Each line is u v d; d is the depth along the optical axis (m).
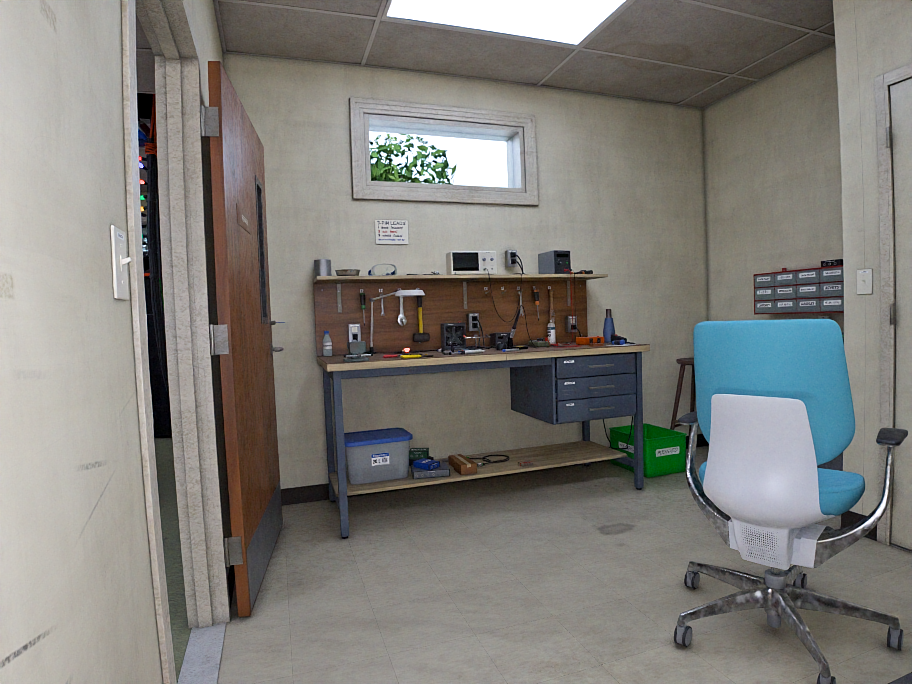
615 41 3.052
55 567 0.540
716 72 3.469
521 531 2.683
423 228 3.424
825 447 1.446
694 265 4.136
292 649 1.743
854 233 2.382
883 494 1.488
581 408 3.057
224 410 1.892
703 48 3.142
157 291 3.692
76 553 0.599
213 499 1.887
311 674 1.610
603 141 3.835
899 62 2.135
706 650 1.645
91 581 0.639
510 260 3.568
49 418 0.553
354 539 2.654
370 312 3.306
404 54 3.137
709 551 2.349
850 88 2.346
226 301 1.879
